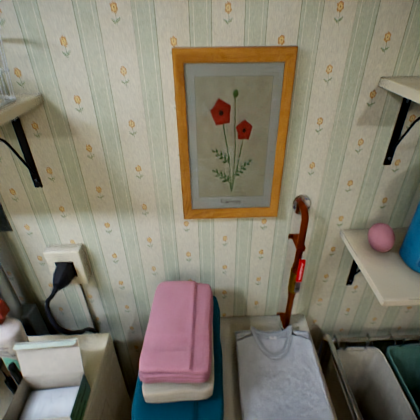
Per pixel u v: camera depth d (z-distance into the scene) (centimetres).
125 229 79.3
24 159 68.2
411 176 74.0
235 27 56.1
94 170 70.2
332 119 65.9
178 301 72.5
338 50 58.8
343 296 95.9
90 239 80.6
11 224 77.2
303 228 74.3
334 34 57.3
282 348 85.2
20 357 66.0
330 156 70.5
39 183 70.9
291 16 55.5
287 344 85.9
